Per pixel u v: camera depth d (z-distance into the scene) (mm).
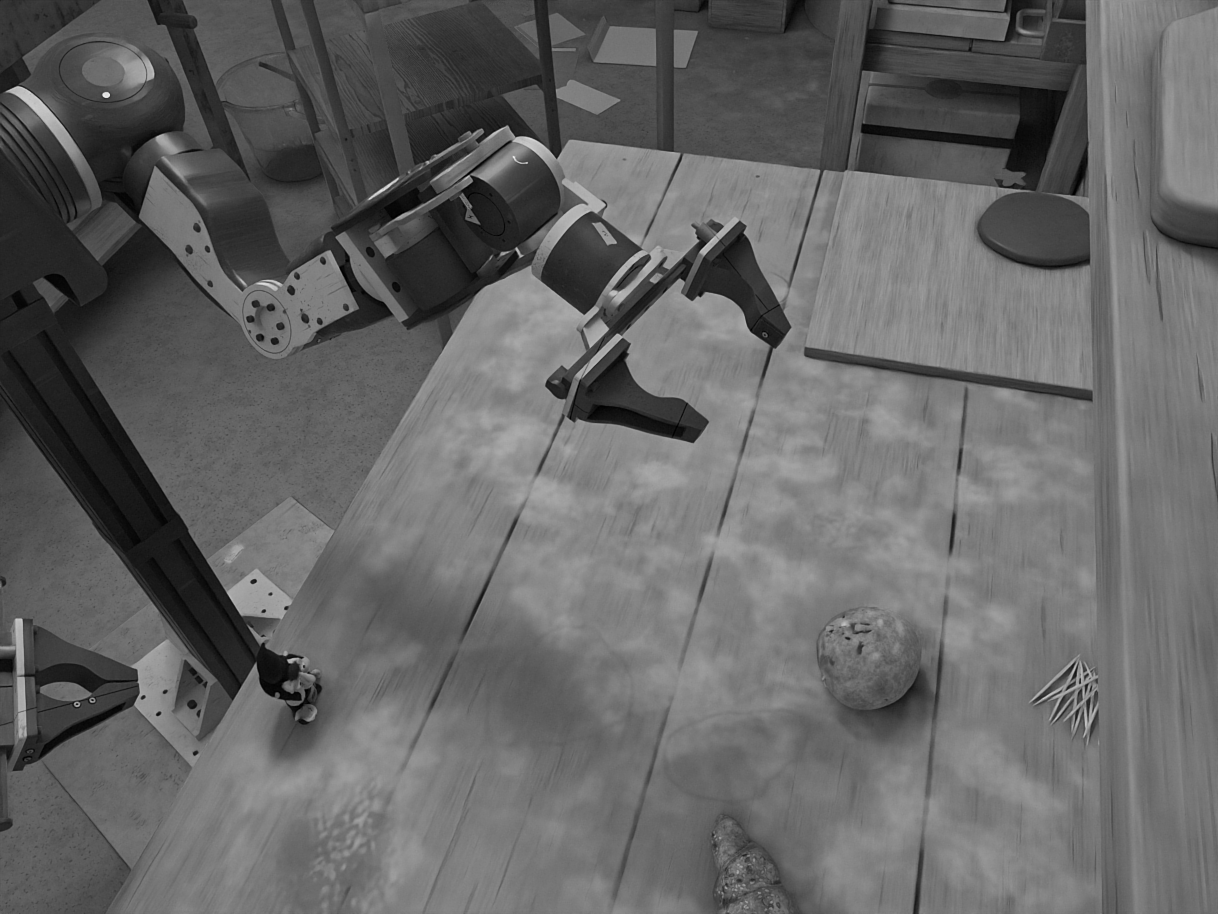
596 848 696
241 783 739
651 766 743
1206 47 408
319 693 786
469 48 2303
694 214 1186
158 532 971
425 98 2159
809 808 707
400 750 751
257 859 701
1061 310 1023
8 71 2570
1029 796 706
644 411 576
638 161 1266
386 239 647
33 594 1914
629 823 706
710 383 995
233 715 776
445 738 755
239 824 719
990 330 1008
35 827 1608
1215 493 279
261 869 696
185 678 1182
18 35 1889
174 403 2246
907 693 763
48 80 720
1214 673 243
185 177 730
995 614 805
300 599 846
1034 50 1467
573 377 578
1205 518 274
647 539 871
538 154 623
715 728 751
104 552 1974
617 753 741
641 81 3111
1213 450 289
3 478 2118
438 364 1032
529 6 3494
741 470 918
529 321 1071
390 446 958
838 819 701
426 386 1011
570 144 1300
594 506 898
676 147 2852
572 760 739
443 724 763
